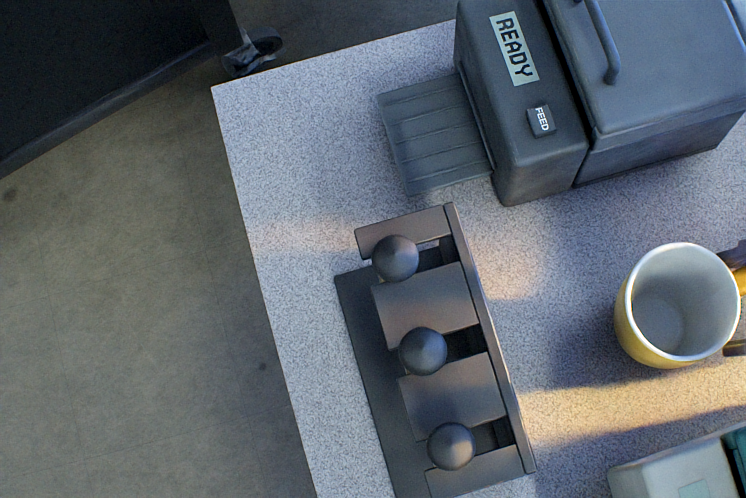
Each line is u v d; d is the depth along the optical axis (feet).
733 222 2.701
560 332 2.644
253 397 5.577
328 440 2.595
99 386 5.621
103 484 5.477
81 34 5.487
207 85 6.064
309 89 2.844
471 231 2.722
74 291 5.768
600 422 2.579
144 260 5.800
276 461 5.482
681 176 2.740
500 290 2.679
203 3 4.982
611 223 2.714
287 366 2.648
